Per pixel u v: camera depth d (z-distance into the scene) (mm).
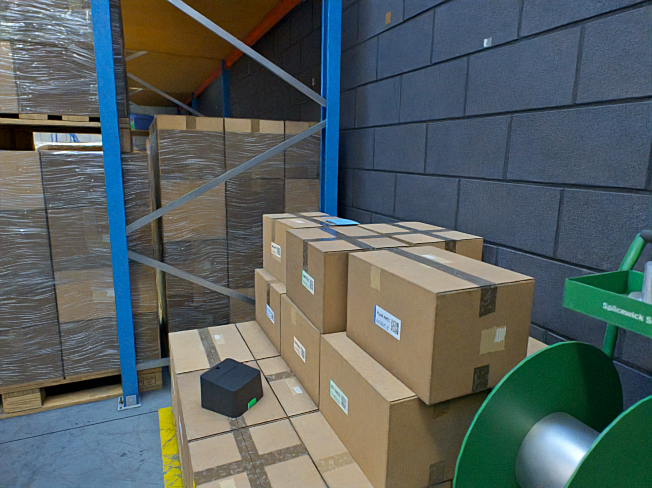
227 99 4609
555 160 1271
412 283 958
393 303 1035
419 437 1000
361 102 2329
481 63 1515
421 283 948
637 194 1070
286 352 1631
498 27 1435
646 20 1025
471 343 953
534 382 884
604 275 925
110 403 2056
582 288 845
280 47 3522
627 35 1066
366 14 2223
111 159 1806
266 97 3979
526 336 1029
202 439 1211
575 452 827
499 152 1465
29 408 1957
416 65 1860
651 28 1016
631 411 703
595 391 979
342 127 2559
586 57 1165
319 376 1330
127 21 3253
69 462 1662
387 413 953
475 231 1594
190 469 1154
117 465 1651
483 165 1536
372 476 1039
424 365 936
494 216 1503
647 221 1049
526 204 1375
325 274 1255
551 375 902
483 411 837
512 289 977
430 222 1839
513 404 870
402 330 1006
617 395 1018
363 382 1052
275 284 1781
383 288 1073
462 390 969
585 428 881
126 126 1913
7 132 2107
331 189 2244
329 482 1052
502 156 1454
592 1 1140
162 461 1677
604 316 808
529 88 1338
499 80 1445
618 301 782
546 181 1304
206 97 7221
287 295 1628
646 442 742
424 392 943
